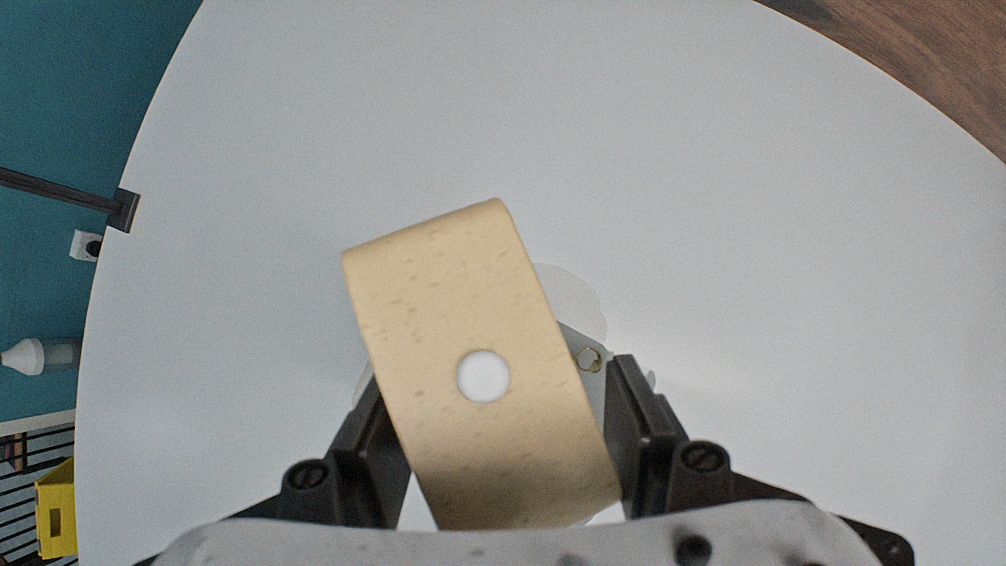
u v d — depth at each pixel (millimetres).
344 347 445
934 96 398
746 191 429
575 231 437
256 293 454
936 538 385
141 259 468
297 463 81
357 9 465
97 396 465
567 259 436
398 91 455
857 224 418
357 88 458
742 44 436
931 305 406
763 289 423
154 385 458
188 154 470
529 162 443
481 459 95
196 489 449
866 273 415
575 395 100
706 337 425
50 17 555
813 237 422
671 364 426
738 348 422
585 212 437
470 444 95
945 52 320
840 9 371
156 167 473
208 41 478
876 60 413
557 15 449
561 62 446
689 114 436
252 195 460
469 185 445
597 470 96
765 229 426
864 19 362
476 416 97
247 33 474
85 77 739
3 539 721
